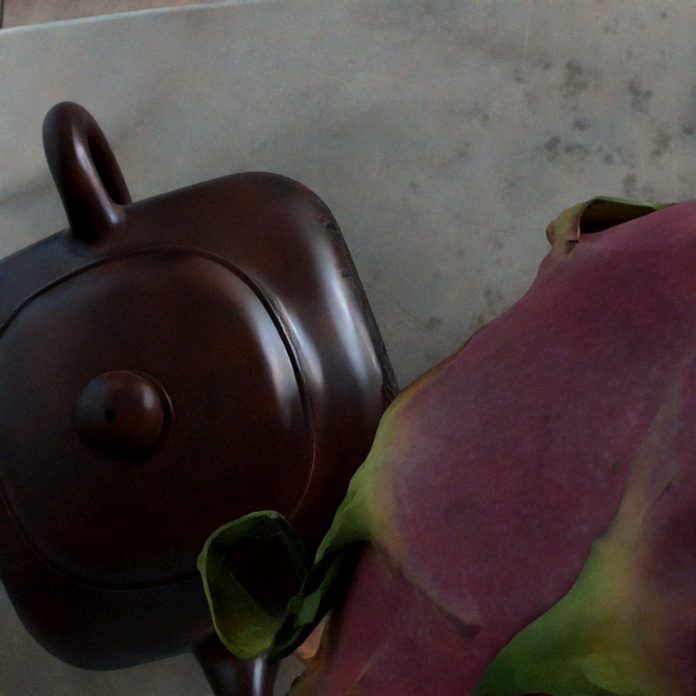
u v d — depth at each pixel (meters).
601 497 0.066
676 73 0.247
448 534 0.076
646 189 0.244
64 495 0.172
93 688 0.239
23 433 0.174
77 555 0.172
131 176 0.251
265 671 0.181
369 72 0.251
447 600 0.074
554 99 0.248
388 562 0.084
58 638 0.192
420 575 0.076
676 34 0.248
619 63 0.248
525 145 0.247
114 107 0.254
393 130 0.249
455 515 0.076
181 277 0.176
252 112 0.251
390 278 0.245
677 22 0.248
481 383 0.081
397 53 0.251
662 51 0.248
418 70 0.250
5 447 0.175
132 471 0.171
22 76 0.256
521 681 0.065
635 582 0.060
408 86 0.250
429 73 0.250
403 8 0.252
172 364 0.172
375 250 0.246
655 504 0.061
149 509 0.171
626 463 0.066
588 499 0.067
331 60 0.252
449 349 0.243
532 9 0.251
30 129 0.254
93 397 0.160
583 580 0.063
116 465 0.171
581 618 0.061
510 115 0.248
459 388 0.083
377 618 0.085
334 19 0.253
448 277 0.245
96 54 0.255
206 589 0.114
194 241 0.190
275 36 0.253
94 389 0.161
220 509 0.171
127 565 0.172
